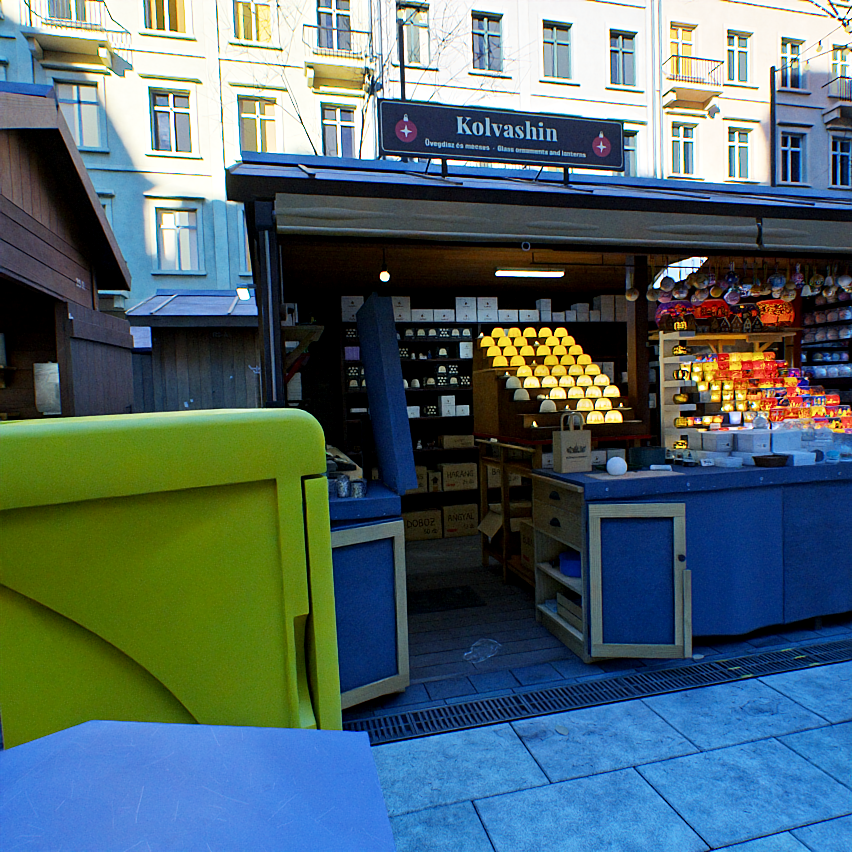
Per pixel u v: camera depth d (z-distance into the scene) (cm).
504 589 389.9
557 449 304.7
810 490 299.7
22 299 404.1
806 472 297.0
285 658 112.8
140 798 43.3
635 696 247.0
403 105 309.9
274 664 111.8
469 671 274.5
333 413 531.6
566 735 220.5
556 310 581.2
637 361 382.3
